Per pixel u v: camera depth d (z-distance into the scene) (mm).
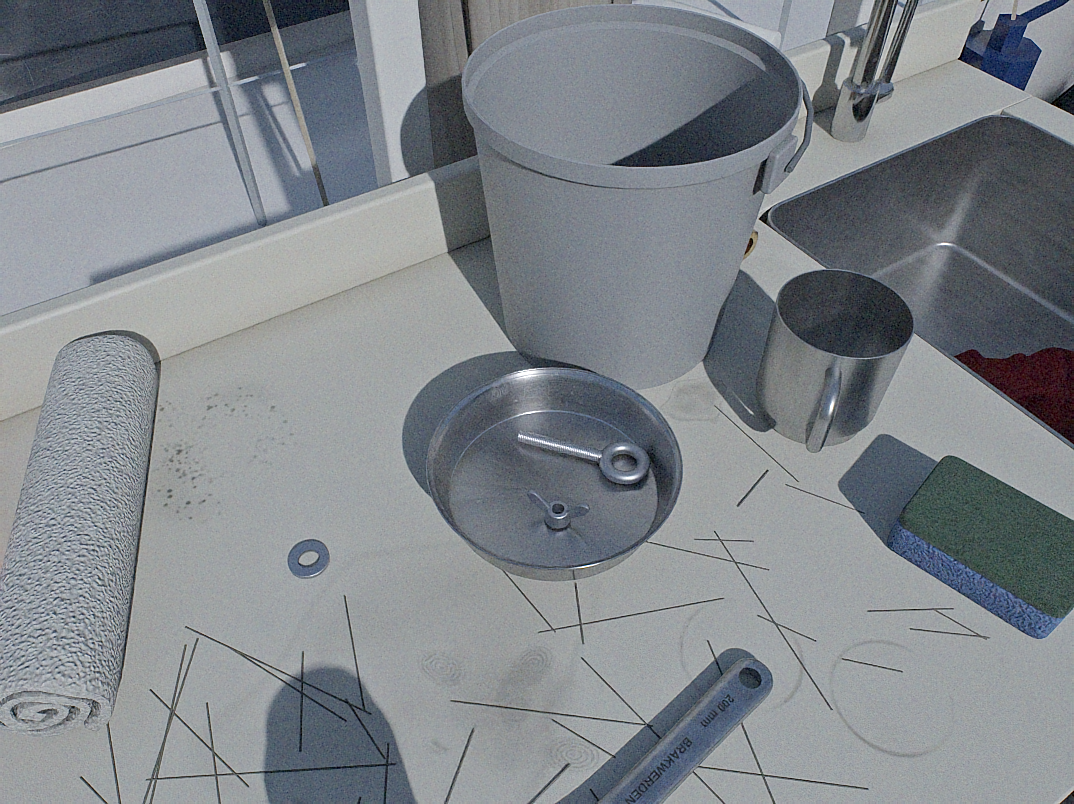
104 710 421
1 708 401
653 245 485
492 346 625
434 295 663
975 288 908
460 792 415
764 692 440
